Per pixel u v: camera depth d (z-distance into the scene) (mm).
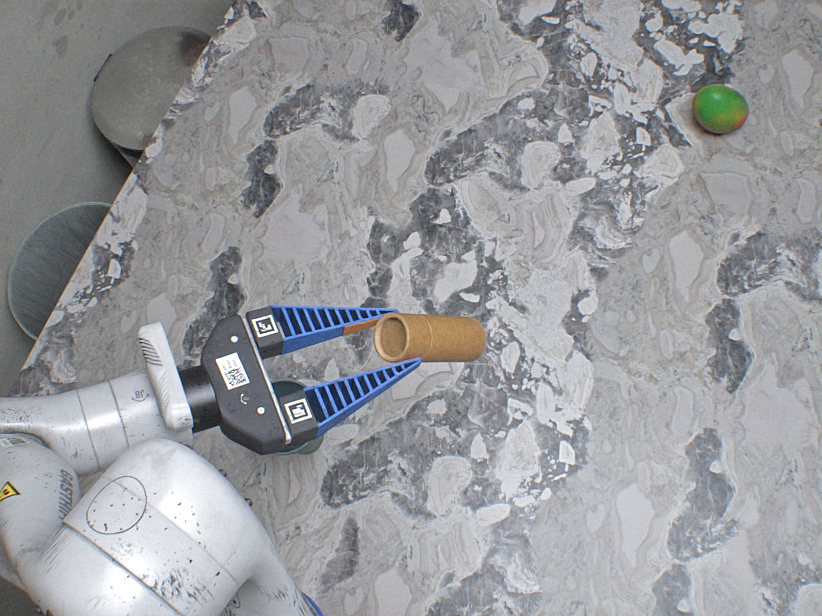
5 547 471
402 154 1294
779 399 1105
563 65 1314
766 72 1270
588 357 1156
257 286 1249
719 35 1301
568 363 1156
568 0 1355
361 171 1292
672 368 1137
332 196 1284
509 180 1258
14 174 1669
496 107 1302
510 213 1240
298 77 1364
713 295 1163
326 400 763
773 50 1282
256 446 729
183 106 1373
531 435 1130
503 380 1159
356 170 1294
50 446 671
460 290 1210
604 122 1272
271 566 462
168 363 673
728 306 1156
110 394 693
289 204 1288
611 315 1171
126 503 412
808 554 1034
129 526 404
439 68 1338
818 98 1245
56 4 1602
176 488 416
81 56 1726
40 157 1723
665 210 1214
